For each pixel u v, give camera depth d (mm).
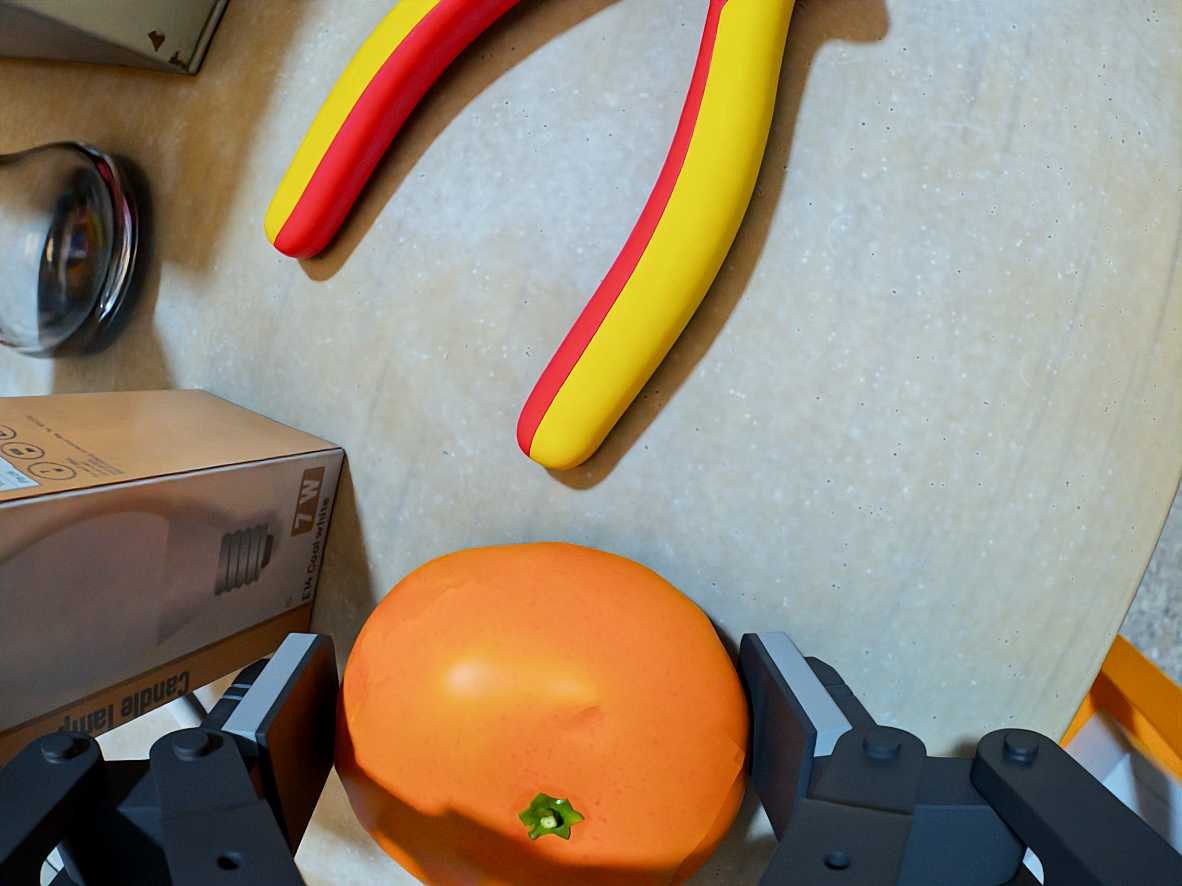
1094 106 112
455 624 107
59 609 89
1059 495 121
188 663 123
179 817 62
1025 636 124
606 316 125
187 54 158
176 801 71
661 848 102
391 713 104
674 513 141
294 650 116
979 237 122
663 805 102
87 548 93
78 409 122
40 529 83
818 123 128
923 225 125
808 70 128
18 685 83
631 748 101
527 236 144
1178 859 52
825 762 93
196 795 73
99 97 177
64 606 90
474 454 150
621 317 124
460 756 101
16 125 190
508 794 101
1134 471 116
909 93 123
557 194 142
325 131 137
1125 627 762
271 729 93
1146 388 114
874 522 131
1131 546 117
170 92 168
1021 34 115
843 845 62
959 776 85
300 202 141
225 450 130
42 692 88
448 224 149
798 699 103
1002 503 124
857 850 61
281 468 137
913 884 82
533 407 132
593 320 126
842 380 131
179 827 60
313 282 158
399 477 155
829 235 129
